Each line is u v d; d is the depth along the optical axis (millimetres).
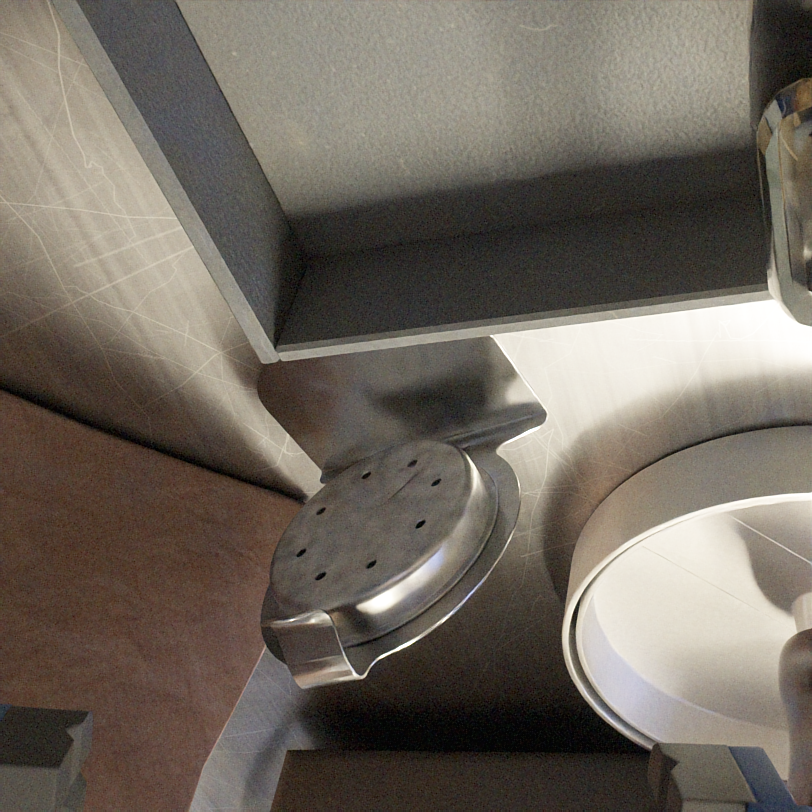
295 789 358
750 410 269
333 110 227
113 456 292
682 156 225
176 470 297
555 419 278
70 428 292
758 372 262
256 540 292
